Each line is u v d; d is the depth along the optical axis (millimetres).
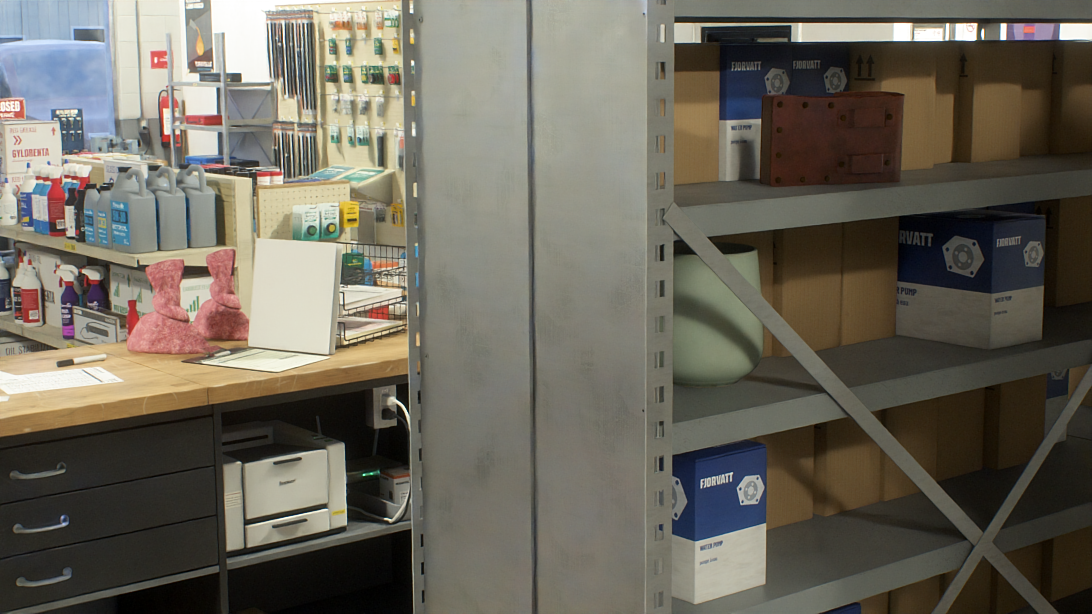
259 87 12260
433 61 2015
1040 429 2543
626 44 1738
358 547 5098
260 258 4473
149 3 12970
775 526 2201
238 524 4141
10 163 7141
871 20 2549
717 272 1790
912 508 2289
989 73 2348
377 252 11231
